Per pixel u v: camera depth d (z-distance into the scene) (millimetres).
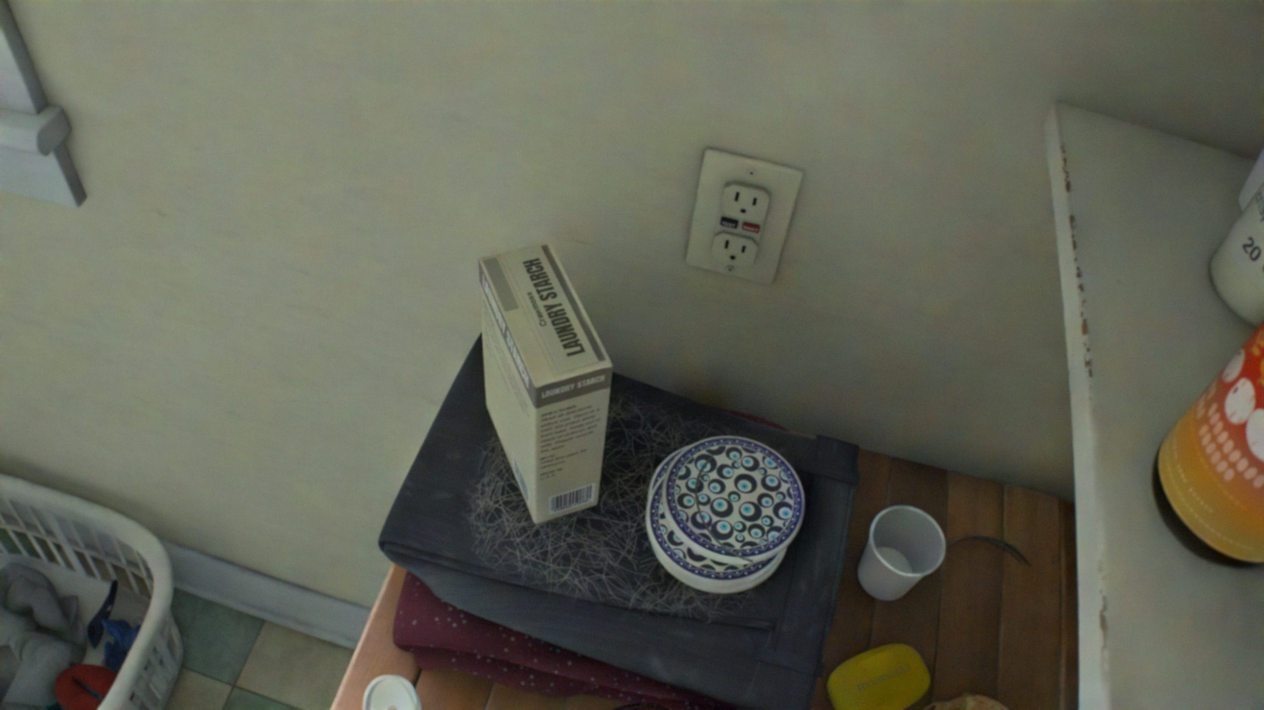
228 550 1493
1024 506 803
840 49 563
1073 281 438
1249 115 510
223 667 1563
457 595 644
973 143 586
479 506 676
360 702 661
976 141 584
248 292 920
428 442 702
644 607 645
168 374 1095
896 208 644
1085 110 524
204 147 774
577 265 772
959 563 765
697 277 748
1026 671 706
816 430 855
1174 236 459
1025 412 764
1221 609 324
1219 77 498
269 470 1215
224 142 763
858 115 596
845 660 707
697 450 672
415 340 908
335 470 1161
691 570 623
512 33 616
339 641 1603
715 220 690
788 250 701
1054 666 709
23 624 1502
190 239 878
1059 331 686
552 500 647
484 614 641
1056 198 490
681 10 571
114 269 954
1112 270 437
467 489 682
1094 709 305
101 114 773
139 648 1302
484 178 724
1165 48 497
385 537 657
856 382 792
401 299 865
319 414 1065
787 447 732
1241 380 298
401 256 819
